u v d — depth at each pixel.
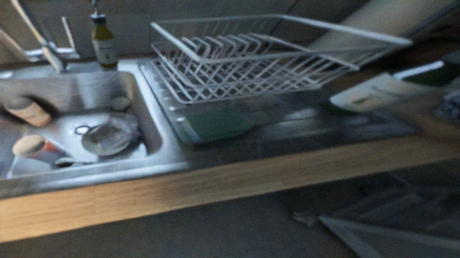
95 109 0.506
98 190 0.171
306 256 0.711
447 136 0.216
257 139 0.221
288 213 0.838
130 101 0.486
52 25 0.347
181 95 0.306
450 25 0.339
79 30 0.367
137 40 0.416
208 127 0.202
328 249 0.727
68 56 0.350
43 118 0.436
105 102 0.495
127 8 0.342
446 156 0.193
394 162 0.189
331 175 0.178
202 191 0.168
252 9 0.384
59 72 0.375
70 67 0.387
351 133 0.221
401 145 0.207
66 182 0.175
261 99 0.292
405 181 0.941
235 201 0.886
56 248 0.748
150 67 0.400
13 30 0.344
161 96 0.305
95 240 0.768
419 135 0.218
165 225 0.808
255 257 0.712
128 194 0.167
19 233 0.144
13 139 0.388
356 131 0.223
